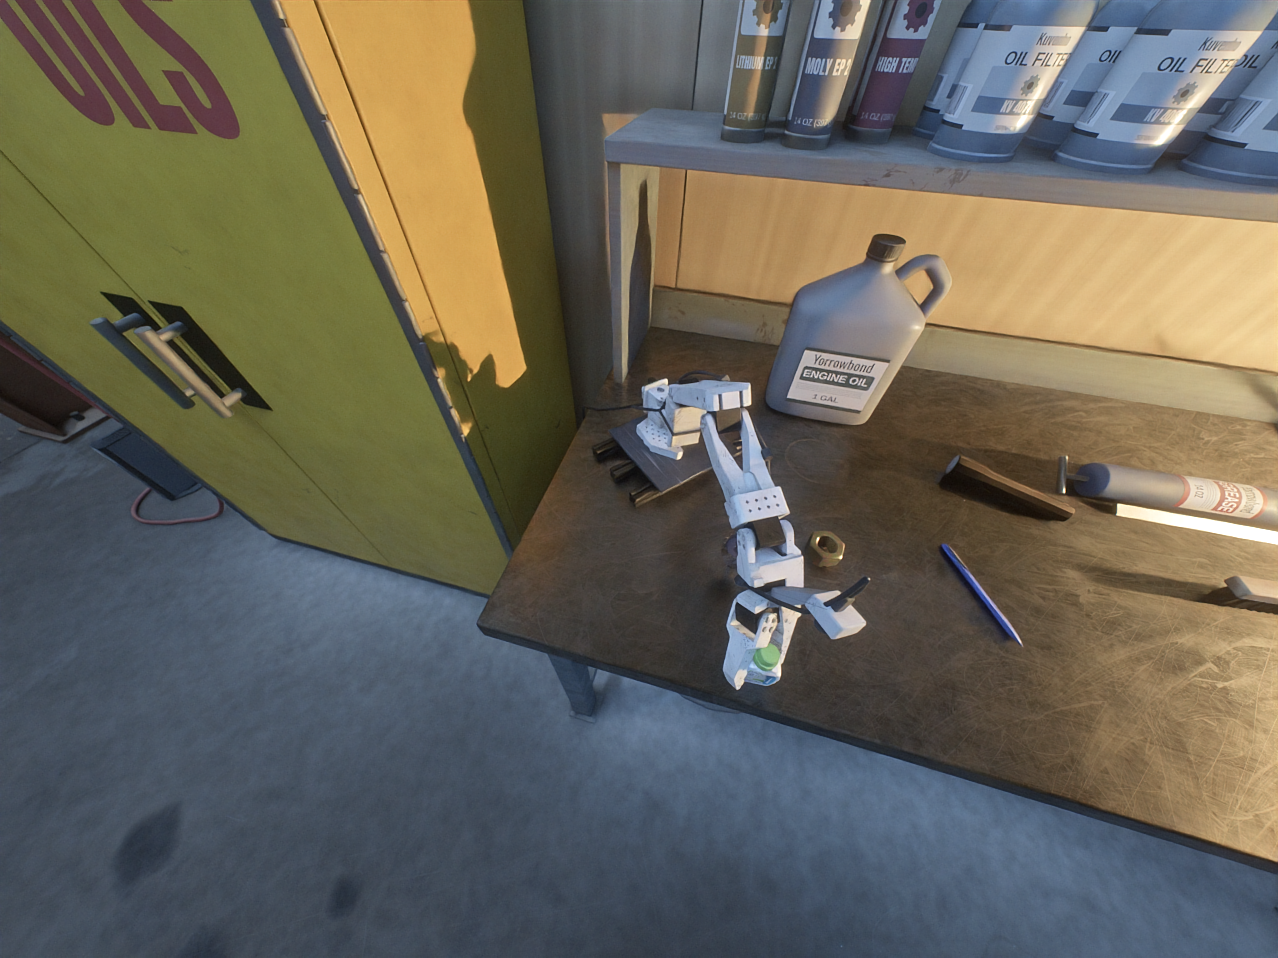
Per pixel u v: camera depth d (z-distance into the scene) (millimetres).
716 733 1149
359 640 1294
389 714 1162
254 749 1103
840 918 921
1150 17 391
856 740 427
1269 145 402
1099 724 433
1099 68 463
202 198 495
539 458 1054
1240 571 558
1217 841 374
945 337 804
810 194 727
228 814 1015
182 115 425
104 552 1478
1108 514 618
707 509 607
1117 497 608
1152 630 501
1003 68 415
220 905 915
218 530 1548
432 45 481
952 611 511
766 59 450
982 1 462
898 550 568
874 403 697
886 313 584
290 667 1238
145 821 1004
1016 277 739
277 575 1433
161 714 1152
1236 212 418
